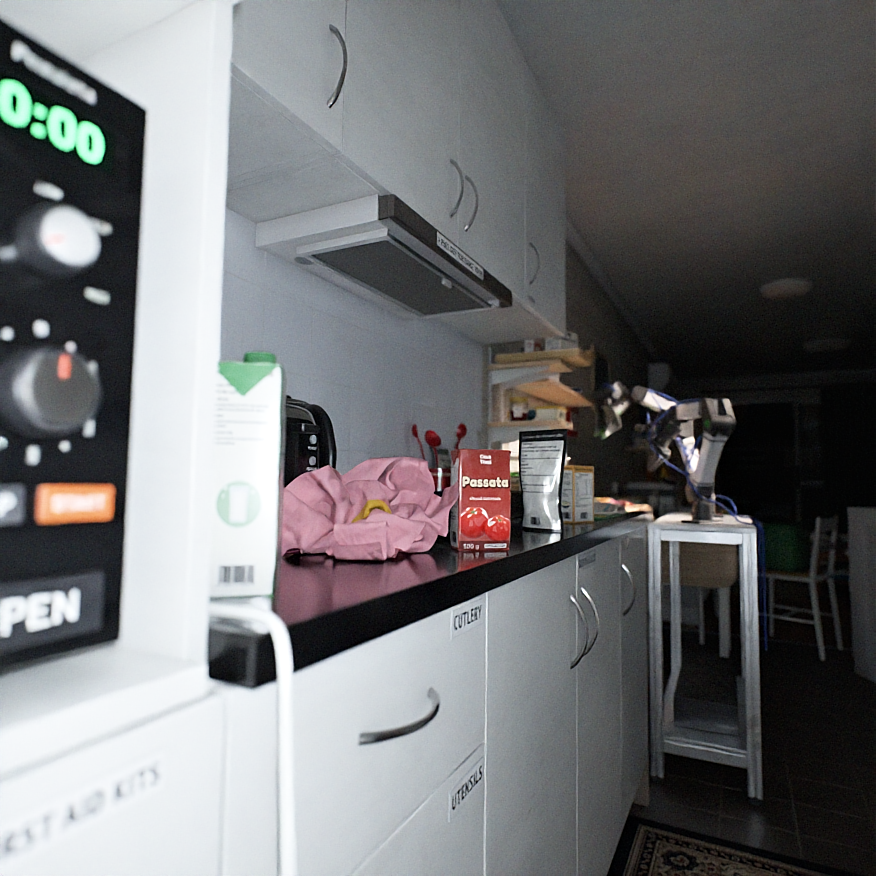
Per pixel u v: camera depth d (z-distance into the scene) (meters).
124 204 0.332
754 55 1.958
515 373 2.226
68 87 0.305
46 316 0.293
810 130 2.368
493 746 0.727
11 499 0.274
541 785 0.891
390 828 0.516
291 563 0.646
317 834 0.429
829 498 7.266
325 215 1.095
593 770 1.189
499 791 0.741
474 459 0.791
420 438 1.764
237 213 1.133
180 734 0.327
